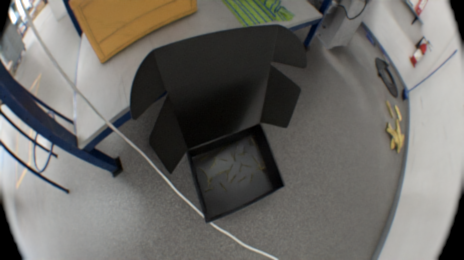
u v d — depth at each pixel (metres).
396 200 0.581
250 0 0.666
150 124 0.686
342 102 0.879
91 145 0.365
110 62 0.447
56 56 0.809
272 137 0.728
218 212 0.574
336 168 0.694
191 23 0.551
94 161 0.411
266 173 0.657
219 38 0.322
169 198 0.572
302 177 0.664
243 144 0.699
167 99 0.367
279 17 0.635
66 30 0.984
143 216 0.522
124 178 0.569
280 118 0.547
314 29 0.863
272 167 0.600
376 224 0.553
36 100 0.273
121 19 0.382
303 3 0.768
